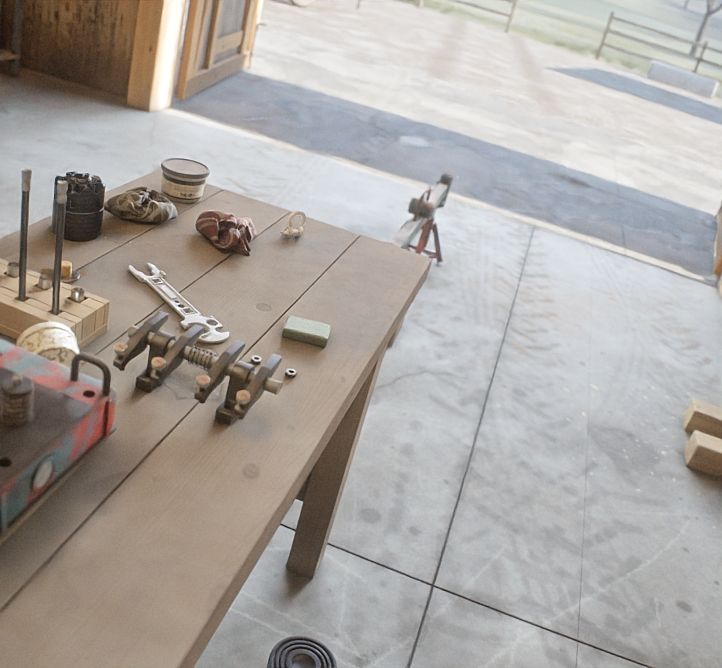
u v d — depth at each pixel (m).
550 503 2.173
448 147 5.754
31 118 4.098
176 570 0.651
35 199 3.161
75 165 3.616
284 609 1.618
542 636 1.718
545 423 2.557
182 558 0.664
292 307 1.133
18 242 1.107
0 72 4.801
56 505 0.680
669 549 2.109
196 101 5.208
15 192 3.177
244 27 6.161
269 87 6.149
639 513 2.229
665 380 3.082
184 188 1.374
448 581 1.808
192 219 1.336
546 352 3.040
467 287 3.430
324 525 1.632
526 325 3.222
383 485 2.070
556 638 1.722
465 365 2.781
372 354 1.068
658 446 2.601
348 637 1.593
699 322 3.780
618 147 7.708
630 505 2.255
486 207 4.595
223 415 0.844
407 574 1.798
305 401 0.927
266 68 6.849
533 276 3.760
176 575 0.646
